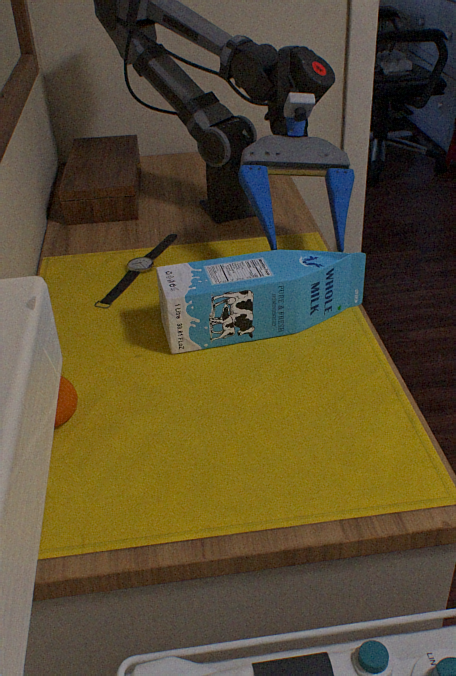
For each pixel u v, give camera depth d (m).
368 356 0.829
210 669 0.457
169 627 0.648
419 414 0.741
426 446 0.699
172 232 1.134
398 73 3.509
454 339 2.408
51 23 1.294
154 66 1.119
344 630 0.557
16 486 0.095
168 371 0.818
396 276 2.787
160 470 0.684
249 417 0.745
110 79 1.362
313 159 0.970
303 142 0.982
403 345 2.389
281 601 0.649
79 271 1.032
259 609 0.651
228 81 1.039
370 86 1.425
